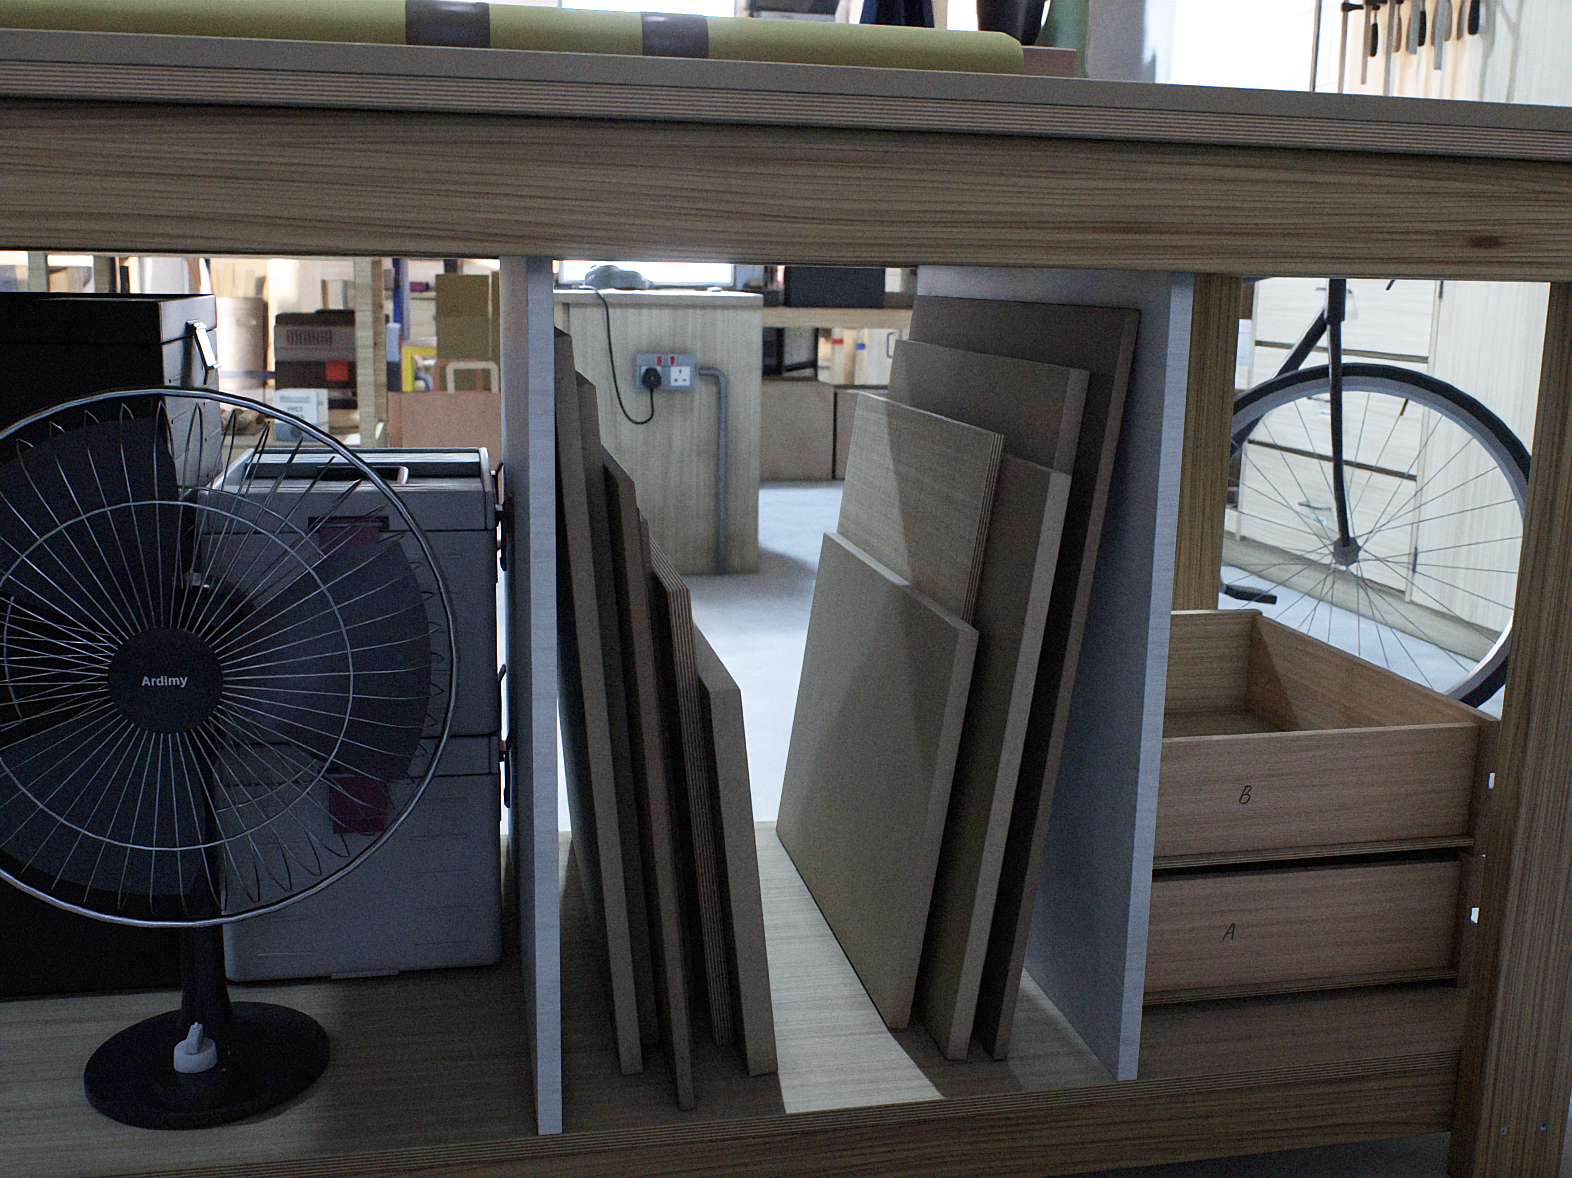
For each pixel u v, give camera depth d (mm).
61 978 1379
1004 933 1316
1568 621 1239
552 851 1142
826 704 1682
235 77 933
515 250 1015
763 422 5784
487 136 997
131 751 1170
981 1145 1266
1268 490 3994
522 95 969
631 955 1258
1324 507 3706
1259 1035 1366
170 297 1585
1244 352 4190
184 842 1205
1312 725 1706
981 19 5786
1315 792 1403
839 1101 1244
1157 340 1181
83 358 1280
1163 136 1061
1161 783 1365
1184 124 1062
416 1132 1185
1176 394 1173
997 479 1337
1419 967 1466
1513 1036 1310
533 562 1097
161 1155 1144
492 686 1405
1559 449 1211
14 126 939
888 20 5495
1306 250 1130
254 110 965
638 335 3872
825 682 1697
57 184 950
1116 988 1281
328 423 4755
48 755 1145
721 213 1038
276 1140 1169
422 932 1435
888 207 1060
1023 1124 1270
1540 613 1237
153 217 965
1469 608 3202
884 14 5513
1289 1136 1328
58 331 1274
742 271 6650
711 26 1123
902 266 1782
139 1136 1168
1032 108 1038
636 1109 1225
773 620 3508
